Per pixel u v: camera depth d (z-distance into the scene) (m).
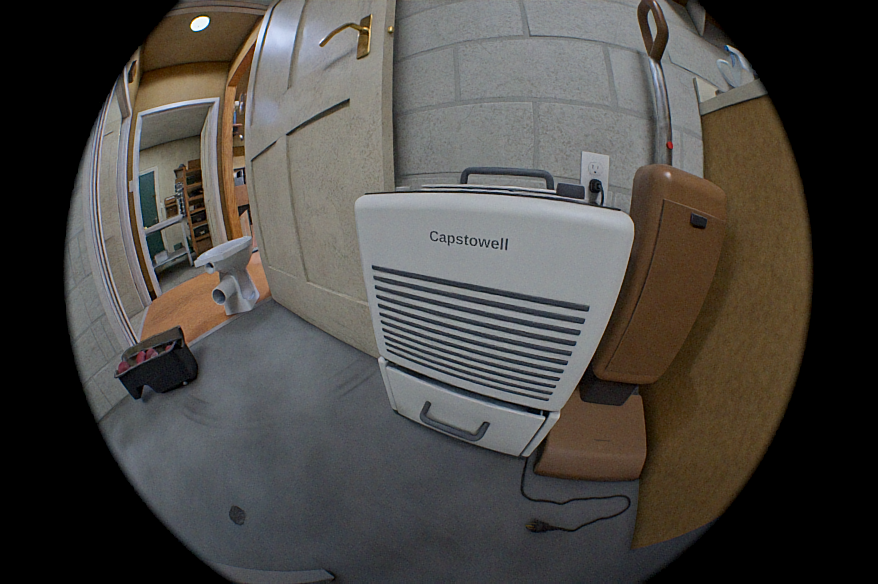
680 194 0.178
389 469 0.372
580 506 0.219
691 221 0.176
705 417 0.123
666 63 0.144
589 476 0.266
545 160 0.433
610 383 0.376
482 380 0.294
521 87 0.379
